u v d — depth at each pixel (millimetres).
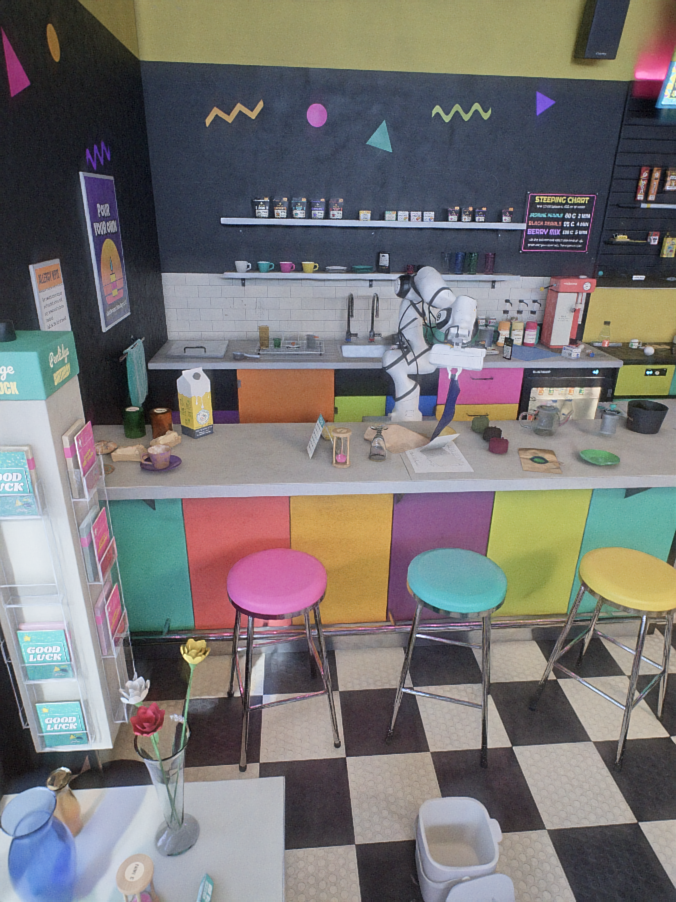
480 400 3601
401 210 3681
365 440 2280
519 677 2374
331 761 1999
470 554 2015
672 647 2555
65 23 2152
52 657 1394
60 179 2079
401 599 2423
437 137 3533
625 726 1937
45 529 1250
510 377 3558
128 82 3004
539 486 2002
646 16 3376
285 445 2217
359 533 2276
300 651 2485
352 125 3467
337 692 2282
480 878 1485
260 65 3306
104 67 2608
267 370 3406
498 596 1821
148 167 3407
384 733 2109
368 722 2153
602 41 3225
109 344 2612
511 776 1960
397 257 3794
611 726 2158
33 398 1164
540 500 2289
